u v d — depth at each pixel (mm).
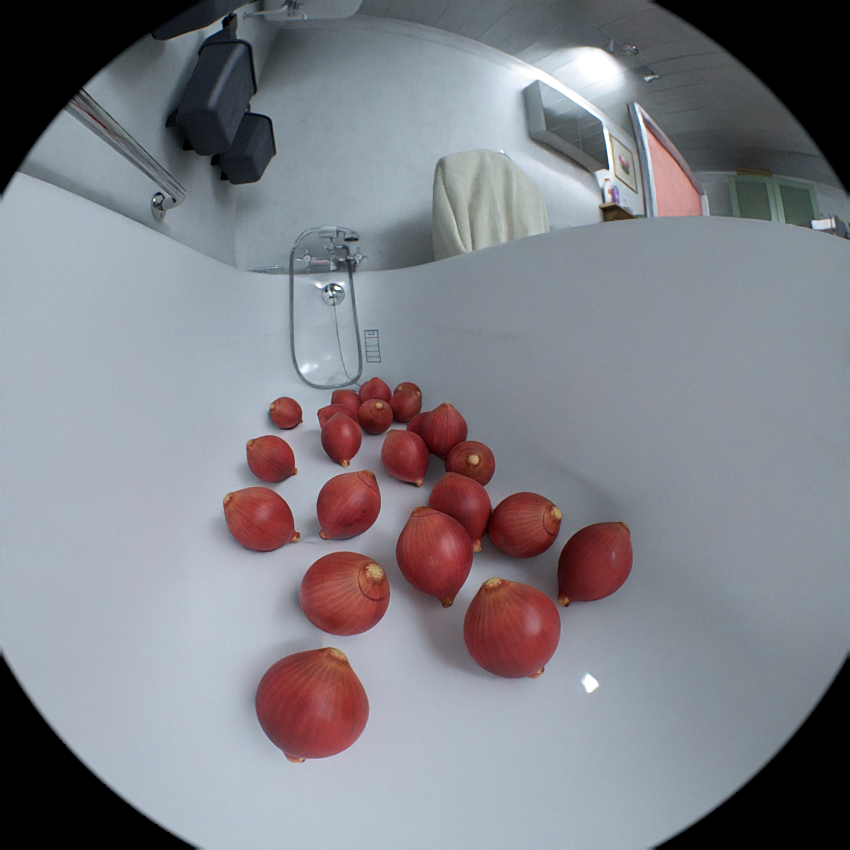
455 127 827
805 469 82
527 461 419
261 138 403
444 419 387
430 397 735
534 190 782
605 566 180
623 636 161
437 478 415
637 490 265
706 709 58
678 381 224
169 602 134
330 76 521
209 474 299
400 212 948
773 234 76
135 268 167
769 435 124
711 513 176
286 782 58
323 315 900
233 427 433
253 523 225
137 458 168
